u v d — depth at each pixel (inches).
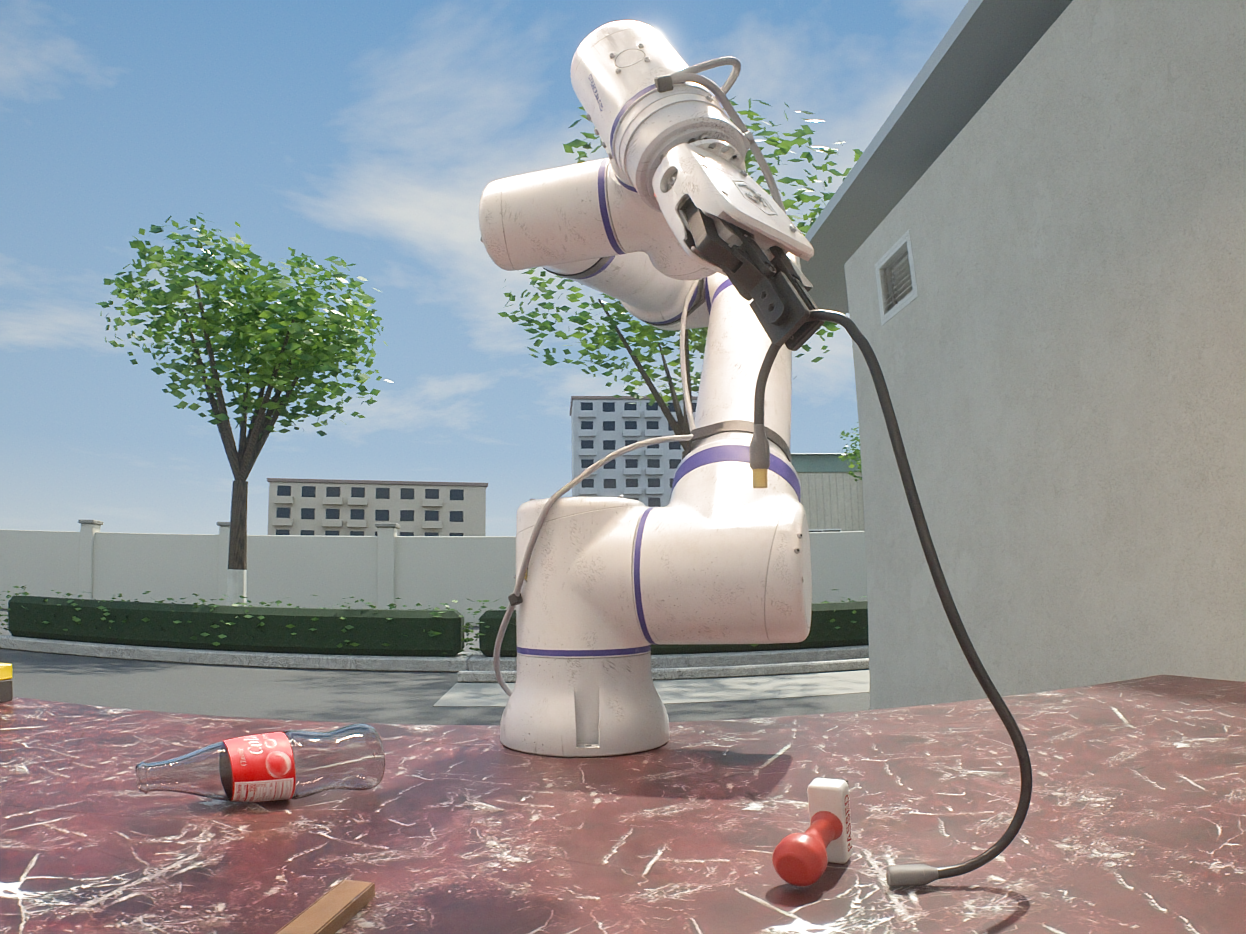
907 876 15.76
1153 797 19.41
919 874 15.70
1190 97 65.03
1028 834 18.30
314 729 36.90
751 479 34.61
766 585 31.19
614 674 33.52
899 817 21.32
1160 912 12.10
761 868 18.07
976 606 116.66
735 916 15.19
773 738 34.84
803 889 16.45
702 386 42.27
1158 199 72.77
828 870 17.55
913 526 140.66
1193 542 69.78
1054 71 89.00
